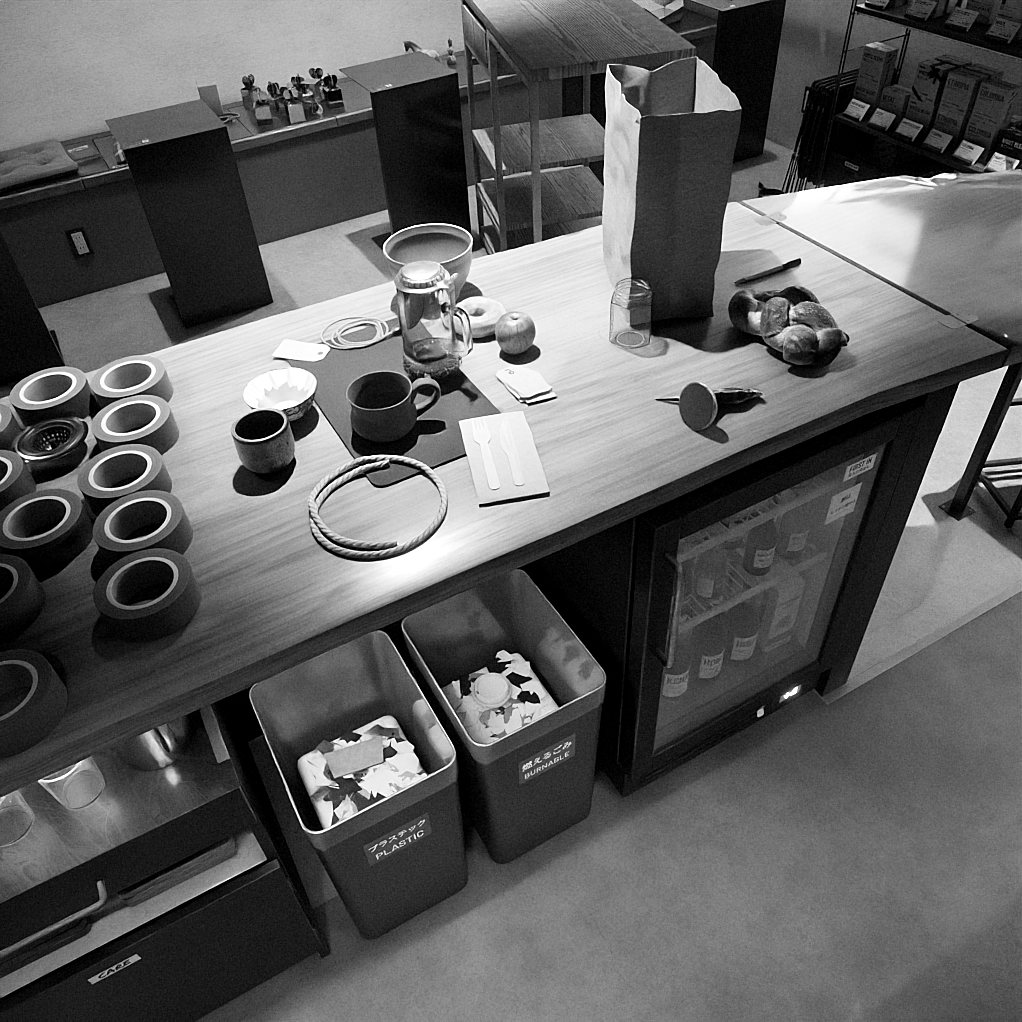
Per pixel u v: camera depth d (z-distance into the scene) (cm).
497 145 312.3
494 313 151.6
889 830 182.3
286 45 391.3
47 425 135.6
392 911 167.2
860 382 137.7
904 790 188.6
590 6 287.9
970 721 199.8
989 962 163.1
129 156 296.2
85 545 119.6
